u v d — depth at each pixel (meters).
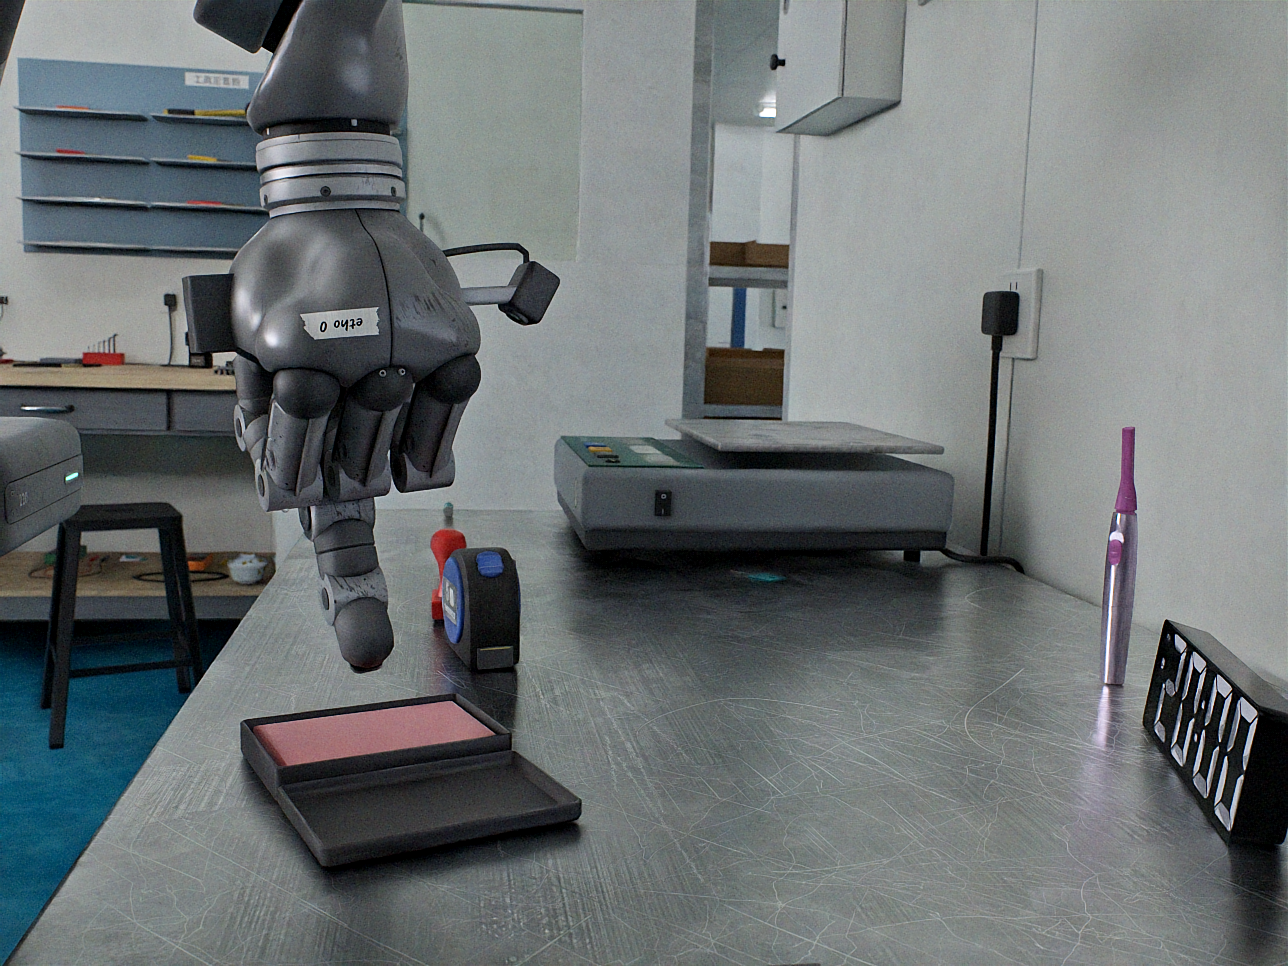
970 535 1.301
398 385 0.498
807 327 1.901
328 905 0.439
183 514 4.293
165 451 4.257
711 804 0.543
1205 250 0.901
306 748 0.555
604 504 1.071
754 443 1.096
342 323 0.479
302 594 0.930
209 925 0.422
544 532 1.241
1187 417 0.921
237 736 0.612
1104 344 1.039
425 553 1.109
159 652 3.893
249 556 3.772
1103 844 0.513
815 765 0.597
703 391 3.230
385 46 0.503
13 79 4.033
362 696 0.683
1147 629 0.901
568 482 1.188
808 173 1.904
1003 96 1.234
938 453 1.123
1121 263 1.014
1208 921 0.448
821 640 0.839
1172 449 0.939
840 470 1.110
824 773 0.586
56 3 4.023
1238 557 0.860
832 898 0.457
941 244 1.386
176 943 0.409
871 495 1.107
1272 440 0.826
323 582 0.575
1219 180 0.885
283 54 0.486
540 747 0.610
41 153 3.955
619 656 0.783
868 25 1.493
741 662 0.778
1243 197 0.858
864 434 1.227
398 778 0.549
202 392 3.594
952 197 1.356
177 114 4.045
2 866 2.368
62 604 3.017
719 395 3.302
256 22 0.491
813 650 0.812
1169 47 0.949
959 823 0.531
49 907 0.431
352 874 0.464
